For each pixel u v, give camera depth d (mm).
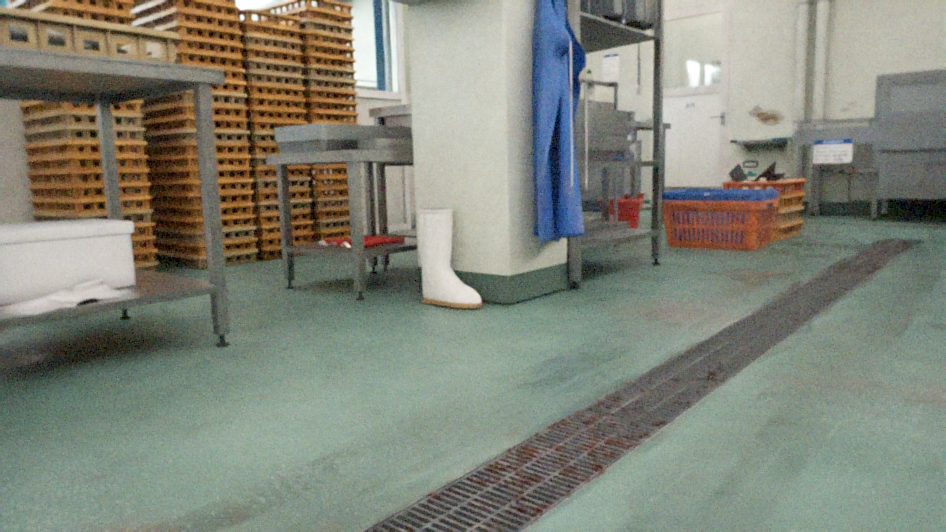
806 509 1039
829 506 1046
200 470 1233
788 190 4539
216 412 1532
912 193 5370
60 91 2345
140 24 3920
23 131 3745
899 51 6014
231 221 3957
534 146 2658
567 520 1026
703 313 2402
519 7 2534
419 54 2753
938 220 5616
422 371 1802
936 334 2037
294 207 4509
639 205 4638
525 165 2636
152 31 1933
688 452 1255
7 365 1967
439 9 2656
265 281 3374
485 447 1301
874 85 6168
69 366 1940
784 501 1065
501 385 1669
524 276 2685
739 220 4028
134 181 3517
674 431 1355
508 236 2587
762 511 1037
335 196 4533
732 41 6912
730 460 1217
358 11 9363
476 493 1127
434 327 2298
